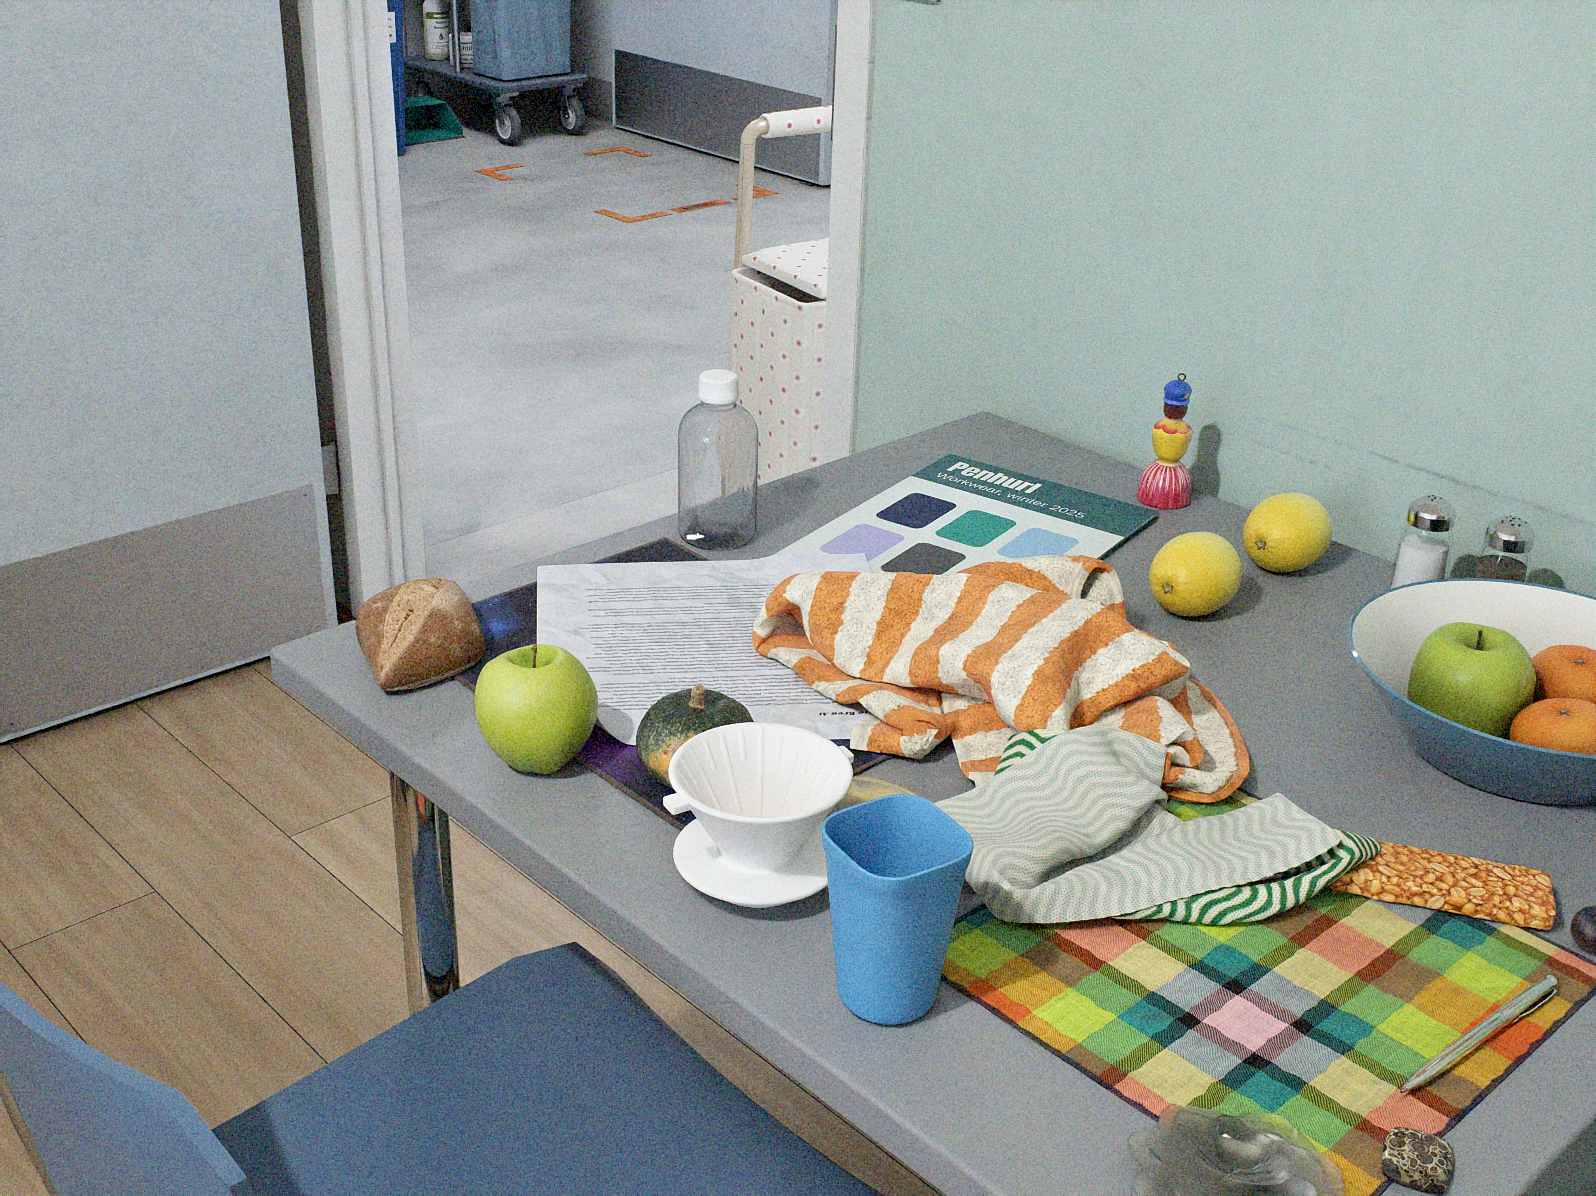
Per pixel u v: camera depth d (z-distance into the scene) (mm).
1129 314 1561
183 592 2573
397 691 1174
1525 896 978
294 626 2722
